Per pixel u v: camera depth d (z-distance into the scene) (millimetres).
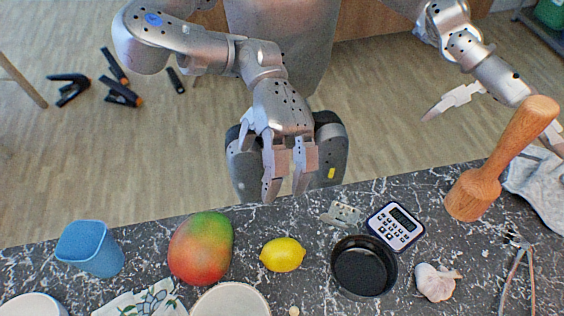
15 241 1500
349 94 1976
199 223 522
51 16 2625
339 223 599
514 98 465
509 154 472
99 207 1586
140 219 1540
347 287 530
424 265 517
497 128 1777
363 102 1932
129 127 1887
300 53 637
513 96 465
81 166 1736
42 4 2740
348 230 582
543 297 517
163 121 1905
